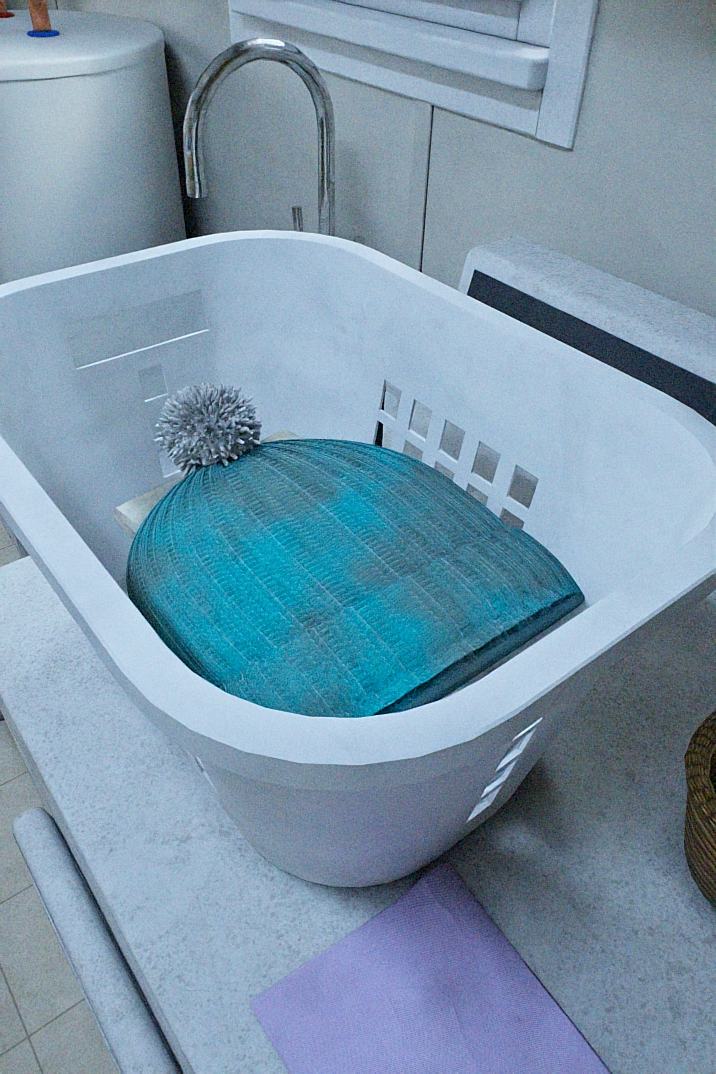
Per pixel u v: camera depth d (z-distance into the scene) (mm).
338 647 424
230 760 272
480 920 450
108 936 625
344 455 557
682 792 526
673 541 412
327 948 446
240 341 644
